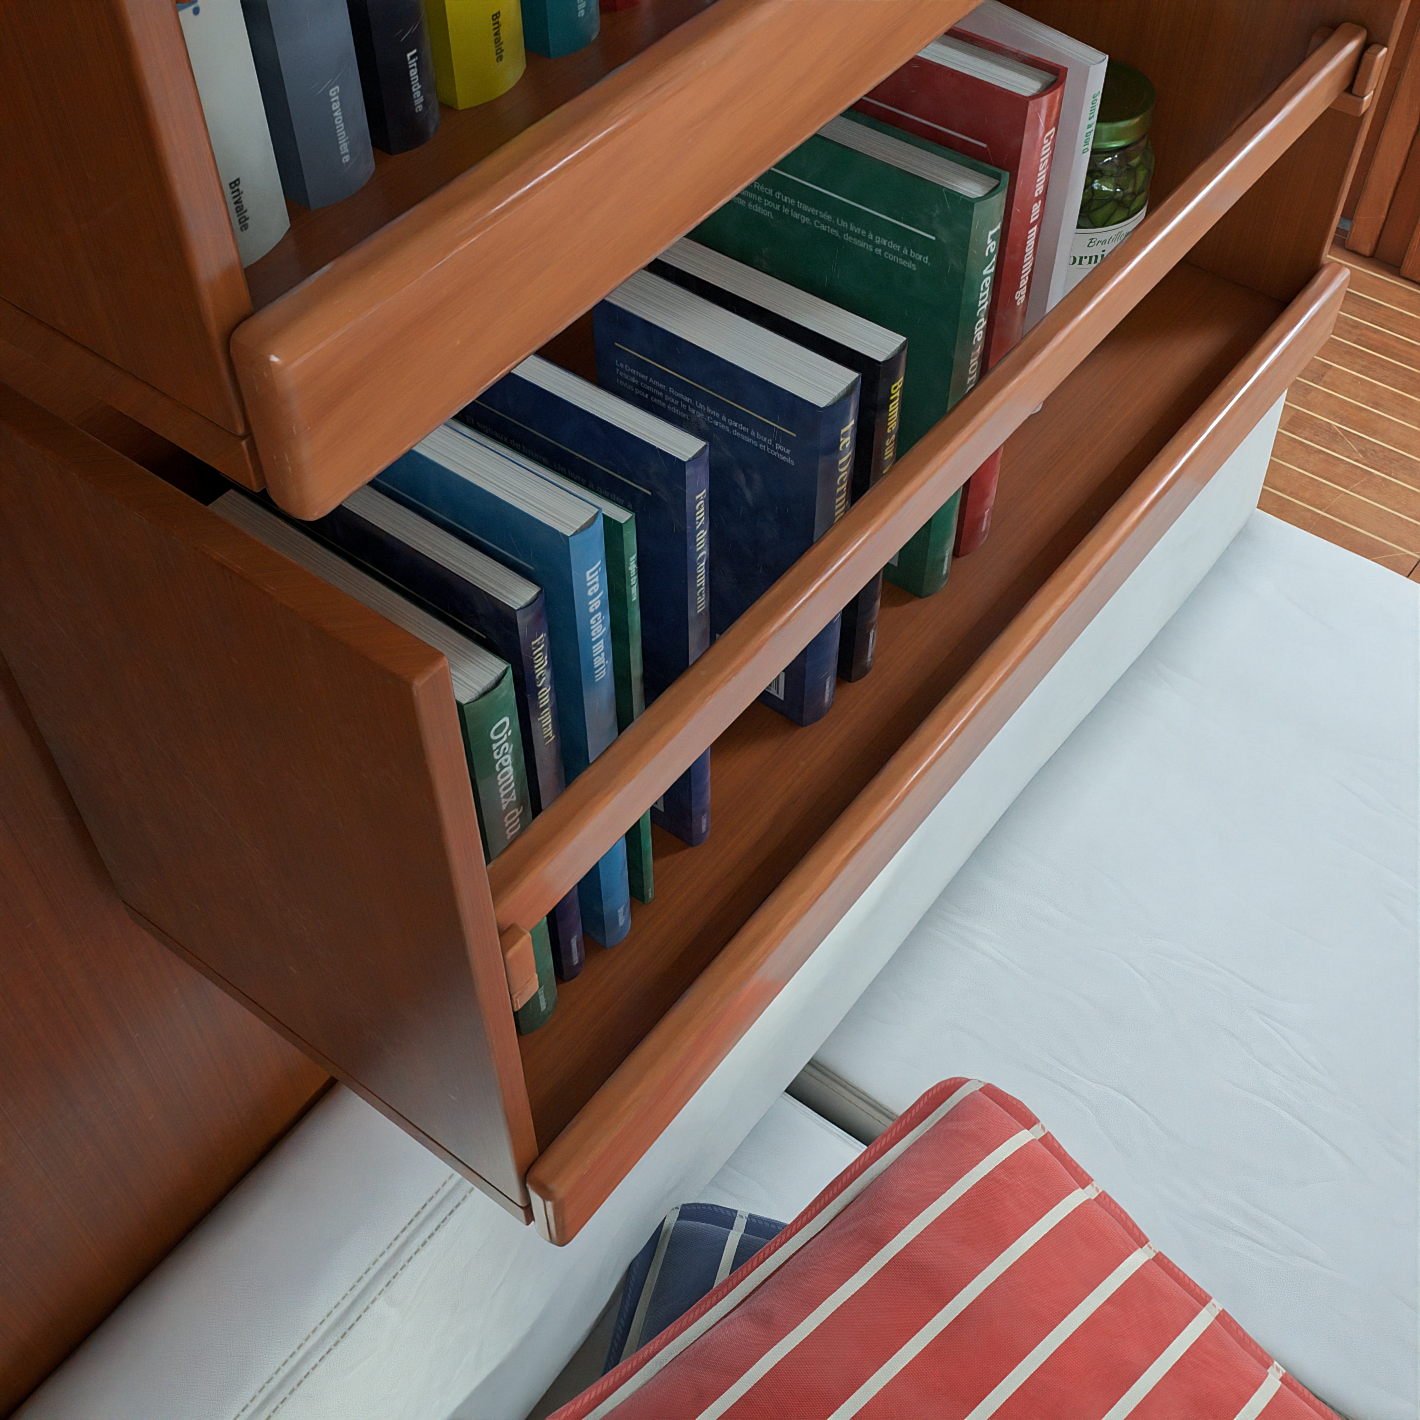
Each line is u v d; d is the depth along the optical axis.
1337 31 0.796
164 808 0.567
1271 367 0.850
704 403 0.643
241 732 0.474
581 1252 1.016
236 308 0.341
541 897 0.516
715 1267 1.061
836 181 0.661
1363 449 2.342
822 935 0.684
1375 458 2.331
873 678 0.758
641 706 0.592
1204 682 1.463
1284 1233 1.157
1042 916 1.312
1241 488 1.461
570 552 0.502
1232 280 0.934
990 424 0.637
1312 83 0.769
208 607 0.431
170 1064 0.786
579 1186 0.589
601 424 0.554
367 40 0.405
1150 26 0.870
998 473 0.785
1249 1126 1.206
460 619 0.525
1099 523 0.777
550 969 0.634
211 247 0.328
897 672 0.760
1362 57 0.801
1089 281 0.678
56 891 0.663
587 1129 0.591
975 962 1.288
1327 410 2.393
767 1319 0.901
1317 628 1.500
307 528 0.553
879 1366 0.865
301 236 0.406
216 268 0.332
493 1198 0.619
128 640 0.484
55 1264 0.788
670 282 0.649
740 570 0.697
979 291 0.661
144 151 0.311
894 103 0.661
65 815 0.647
